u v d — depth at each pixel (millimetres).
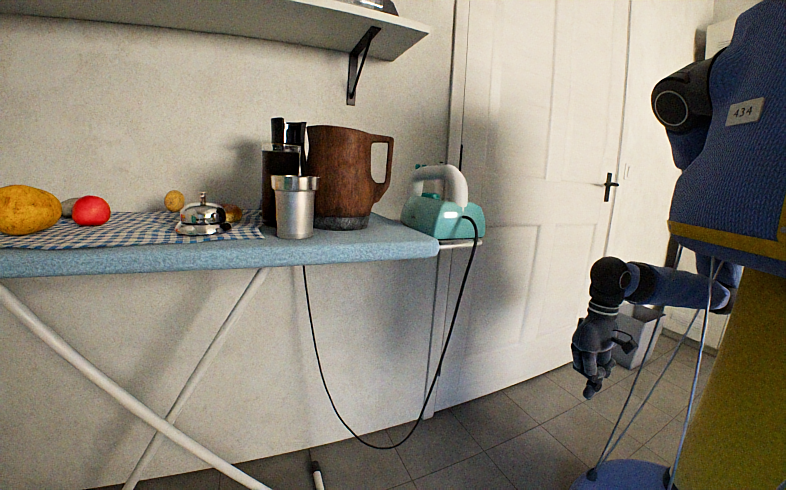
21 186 316
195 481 789
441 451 1013
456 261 1094
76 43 531
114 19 540
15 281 556
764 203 362
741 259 409
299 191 420
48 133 541
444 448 1027
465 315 1165
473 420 1173
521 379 1418
